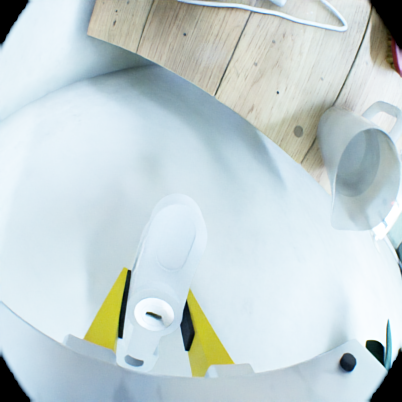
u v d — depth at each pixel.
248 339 0.186
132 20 0.250
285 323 0.217
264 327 0.203
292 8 0.175
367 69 0.161
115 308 0.061
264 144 0.572
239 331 0.189
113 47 0.406
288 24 0.188
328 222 0.472
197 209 0.076
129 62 0.507
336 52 0.176
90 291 0.150
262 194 0.381
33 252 0.136
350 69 0.179
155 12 0.236
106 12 0.251
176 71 0.273
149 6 0.233
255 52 0.224
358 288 0.351
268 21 0.197
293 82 0.223
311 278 0.294
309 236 0.373
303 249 0.334
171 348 0.153
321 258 0.346
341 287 0.319
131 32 0.261
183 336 0.073
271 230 0.323
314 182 0.610
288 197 0.431
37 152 0.201
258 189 0.386
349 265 0.393
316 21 0.169
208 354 0.055
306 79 0.213
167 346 0.152
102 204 0.212
